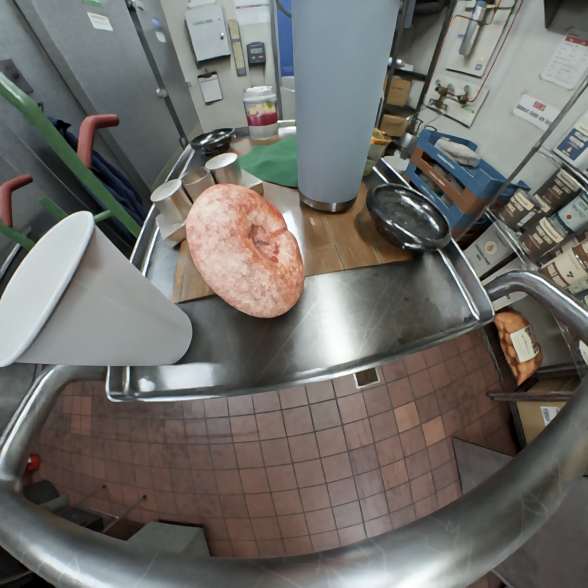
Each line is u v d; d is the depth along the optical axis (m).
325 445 0.794
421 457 0.723
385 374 0.943
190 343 0.149
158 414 0.839
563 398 0.386
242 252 0.094
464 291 0.165
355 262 0.178
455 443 0.702
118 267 0.071
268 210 0.126
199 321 0.158
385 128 1.381
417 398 0.871
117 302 0.068
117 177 0.522
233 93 1.400
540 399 0.498
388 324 0.154
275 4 0.566
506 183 0.536
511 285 0.114
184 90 1.072
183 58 0.916
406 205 0.197
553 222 0.429
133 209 0.619
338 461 0.753
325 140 0.127
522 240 0.568
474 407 0.806
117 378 0.122
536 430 0.498
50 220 0.346
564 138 0.240
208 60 1.011
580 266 0.328
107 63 0.302
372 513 0.608
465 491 0.563
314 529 0.583
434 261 0.183
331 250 0.185
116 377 0.121
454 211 0.857
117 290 0.068
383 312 0.159
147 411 0.841
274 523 0.600
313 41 0.062
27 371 0.775
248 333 0.153
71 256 0.074
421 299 0.163
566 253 0.385
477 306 0.152
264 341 0.150
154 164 0.810
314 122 0.116
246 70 1.202
